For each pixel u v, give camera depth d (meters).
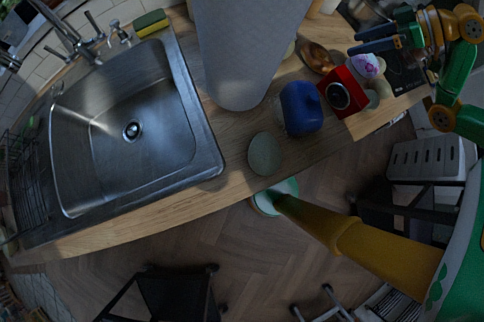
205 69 0.198
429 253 0.128
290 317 1.095
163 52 0.335
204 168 0.272
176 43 0.288
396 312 0.724
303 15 0.096
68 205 0.251
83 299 0.858
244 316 1.063
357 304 1.165
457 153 0.511
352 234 0.351
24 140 0.222
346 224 0.396
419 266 0.129
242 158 0.282
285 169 0.287
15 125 0.211
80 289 0.877
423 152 0.905
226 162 0.278
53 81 0.248
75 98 0.295
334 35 0.343
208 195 0.270
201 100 0.285
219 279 1.090
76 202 0.282
